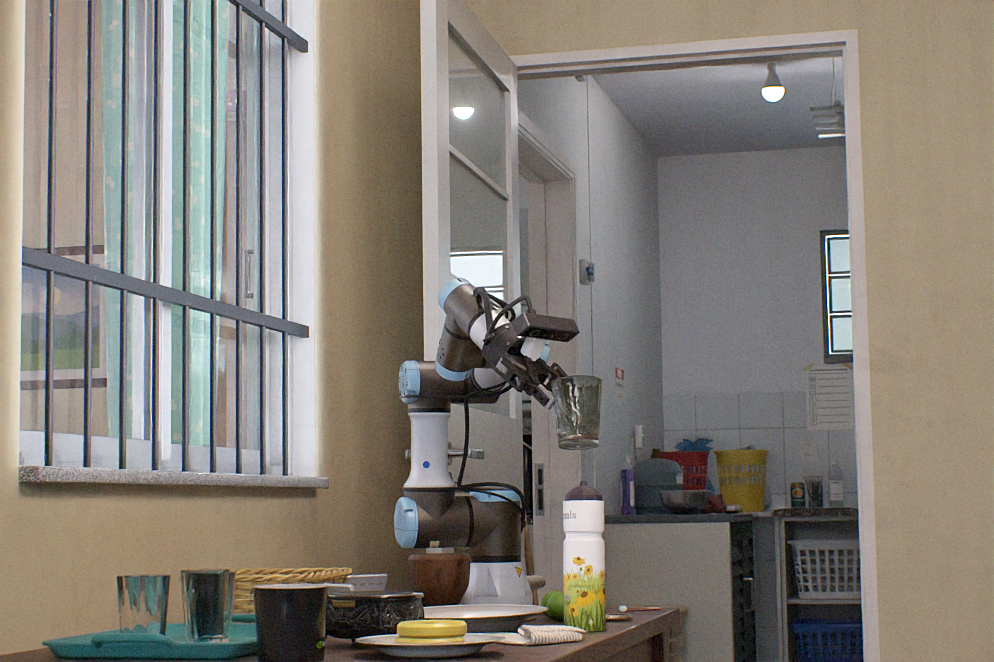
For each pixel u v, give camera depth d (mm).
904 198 4387
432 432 3035
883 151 4411
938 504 4298
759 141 8053
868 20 4451
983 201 4340
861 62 4445
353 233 3882
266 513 3313
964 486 4287
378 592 2389
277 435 3585
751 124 7691
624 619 2798
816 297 8138
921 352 4342
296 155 3661
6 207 2418
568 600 2601
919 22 4420
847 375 8065
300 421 3603
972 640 4249
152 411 2899
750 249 8232
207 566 3036
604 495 6707
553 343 6251
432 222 3723
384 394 4057
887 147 4409
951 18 4401
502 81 4450
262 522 3292
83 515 2602
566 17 4643
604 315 6854
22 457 2530
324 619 2146
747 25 4525
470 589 3041
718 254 8266
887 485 4331
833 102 6014
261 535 3284
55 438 2642
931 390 4327
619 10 4610
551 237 6290
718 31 4541
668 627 3035
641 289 7767
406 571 4171
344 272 3811
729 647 6465
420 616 2369
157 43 2960
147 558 2807
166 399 3031
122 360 2789
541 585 3113
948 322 4333
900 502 4320
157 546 2844
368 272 3975
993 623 4241
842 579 7965
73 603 2561
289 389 3591
